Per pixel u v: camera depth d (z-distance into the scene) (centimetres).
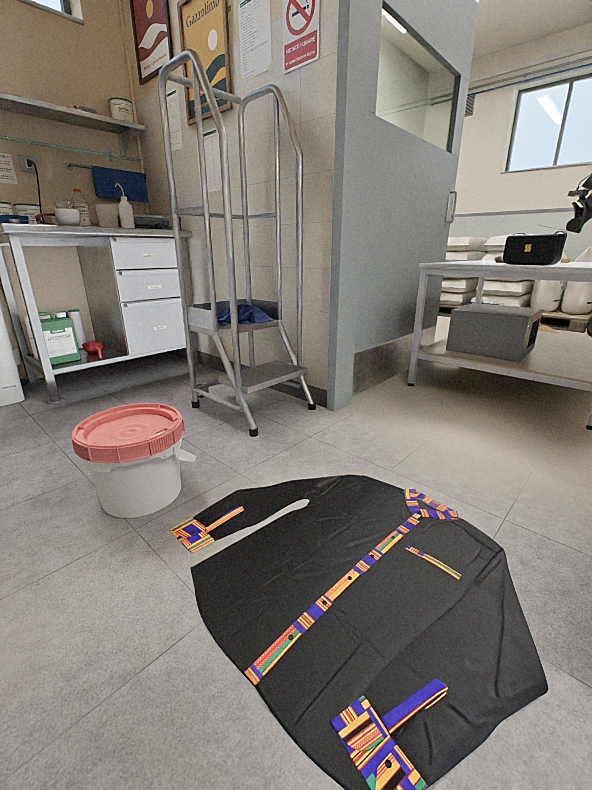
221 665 72.6
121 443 108.9
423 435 164.4
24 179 208.1
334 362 179.5
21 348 221.1
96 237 208.4
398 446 155.1
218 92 160.3
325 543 102.6
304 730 62.2
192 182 219.1
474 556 98.3
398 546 101.6
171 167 153.7
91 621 81.2
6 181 202.3
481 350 203.2
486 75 432.4
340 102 142.2
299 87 153.8
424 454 148.9
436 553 99.1
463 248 432.8
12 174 203.4
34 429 169.5
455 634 77.6
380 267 195.4
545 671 71.3
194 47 187.6
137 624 80.6
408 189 197.5
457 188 490.2
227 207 135.6
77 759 58.7
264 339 212.4
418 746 59.8
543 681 69.4
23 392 214.2
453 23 191.2
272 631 78.6
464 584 89.8
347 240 162.0
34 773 57.0
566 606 84.6
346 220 158.2
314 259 172.6
